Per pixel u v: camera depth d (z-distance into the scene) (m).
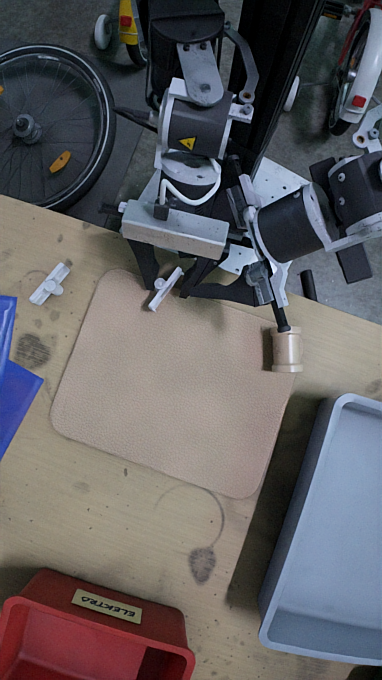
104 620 0.371
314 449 0.419
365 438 0.448
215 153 0.309
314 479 0.380
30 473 0.452
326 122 1.332
